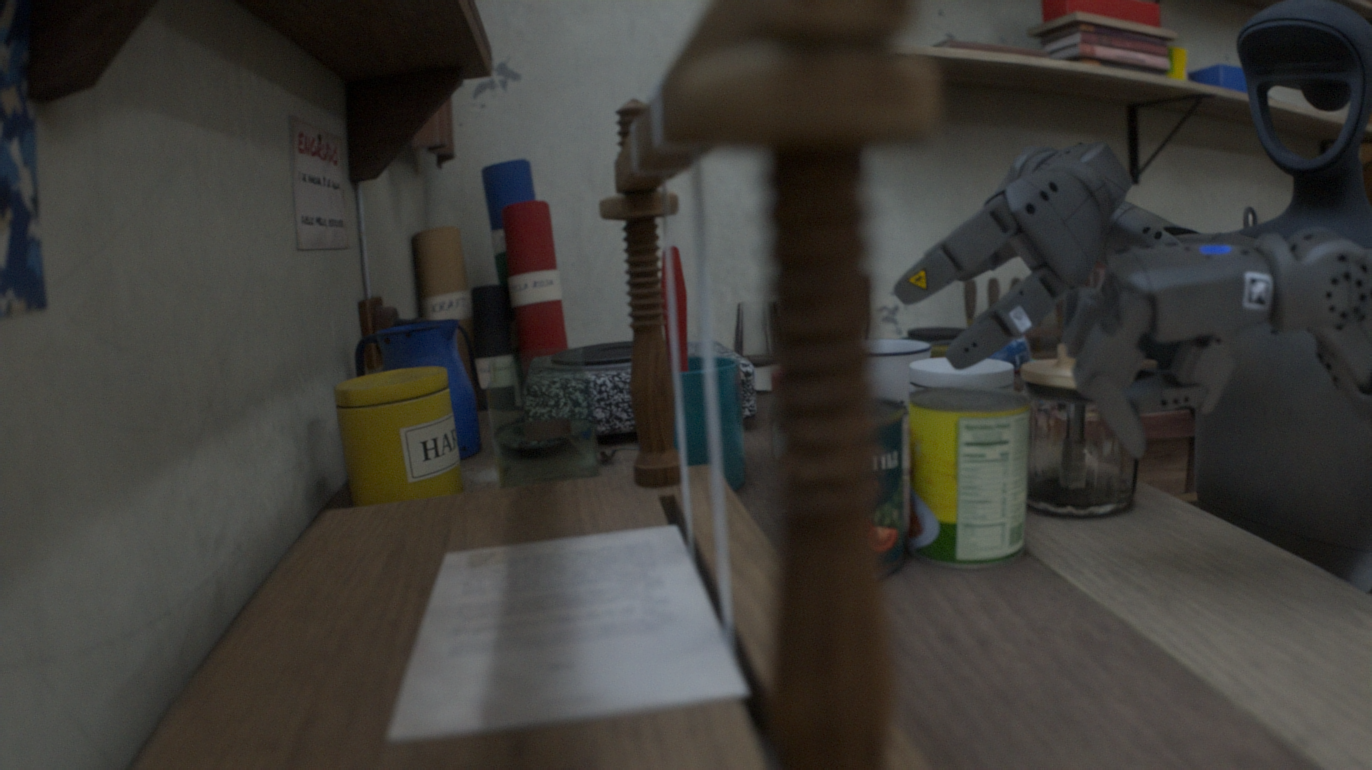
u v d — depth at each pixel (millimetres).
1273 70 498
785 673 183
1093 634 427
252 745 275
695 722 295
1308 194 529
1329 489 536
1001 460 497
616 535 478
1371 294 373
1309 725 325
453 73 854
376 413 641
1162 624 431
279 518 607
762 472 744
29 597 264
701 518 505
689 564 432
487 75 930
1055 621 444
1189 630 422
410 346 790
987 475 499
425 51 760
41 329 280
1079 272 546
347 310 860
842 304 157
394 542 489
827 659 178
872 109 132
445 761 272
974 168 1636
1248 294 385
